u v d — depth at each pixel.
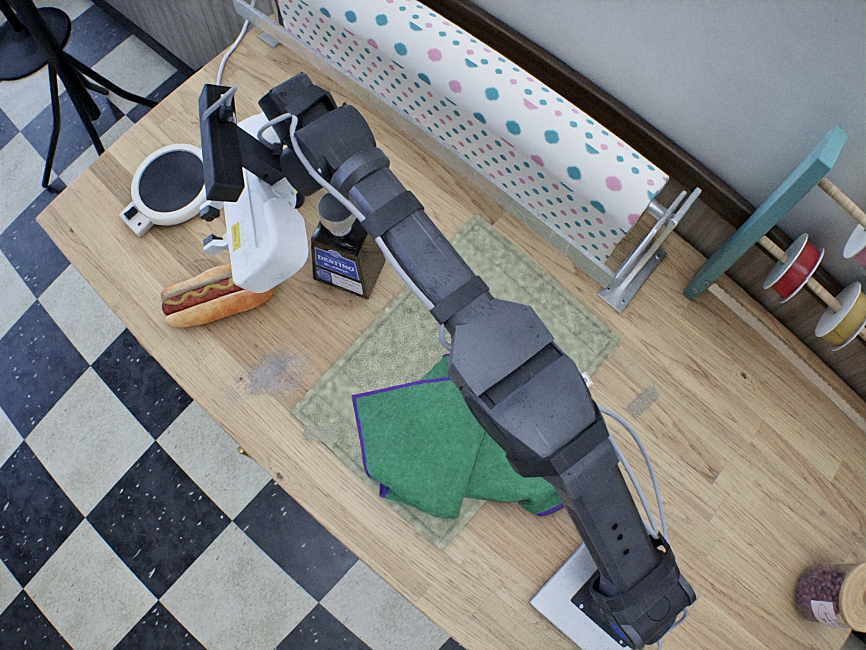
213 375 0.801
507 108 0.737
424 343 0.823
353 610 1.530
